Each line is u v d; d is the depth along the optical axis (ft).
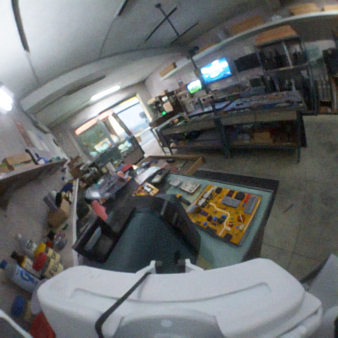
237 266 0.300
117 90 16.131
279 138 4.504
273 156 5.380
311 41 2.953
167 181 3.191
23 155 1.487
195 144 8.795
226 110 6.089
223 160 7.323
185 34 7.748
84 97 11.125
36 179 2.727
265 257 2.533
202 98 6.049
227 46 8.162
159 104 18.047
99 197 4.330
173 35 7.378
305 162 3.913
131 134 13.809
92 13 2.371
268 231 3.065
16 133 2.572
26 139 3.320
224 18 5.775
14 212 1.195
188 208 2.083
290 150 4.964
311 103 5.387
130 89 17.678
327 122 4.386
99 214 3.073
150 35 6.009
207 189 2.212
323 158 3.345
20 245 0.864
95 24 3.107
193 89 13.631
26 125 3.944
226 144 6.787
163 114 16.050
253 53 6.912
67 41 3.096
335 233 1.519
